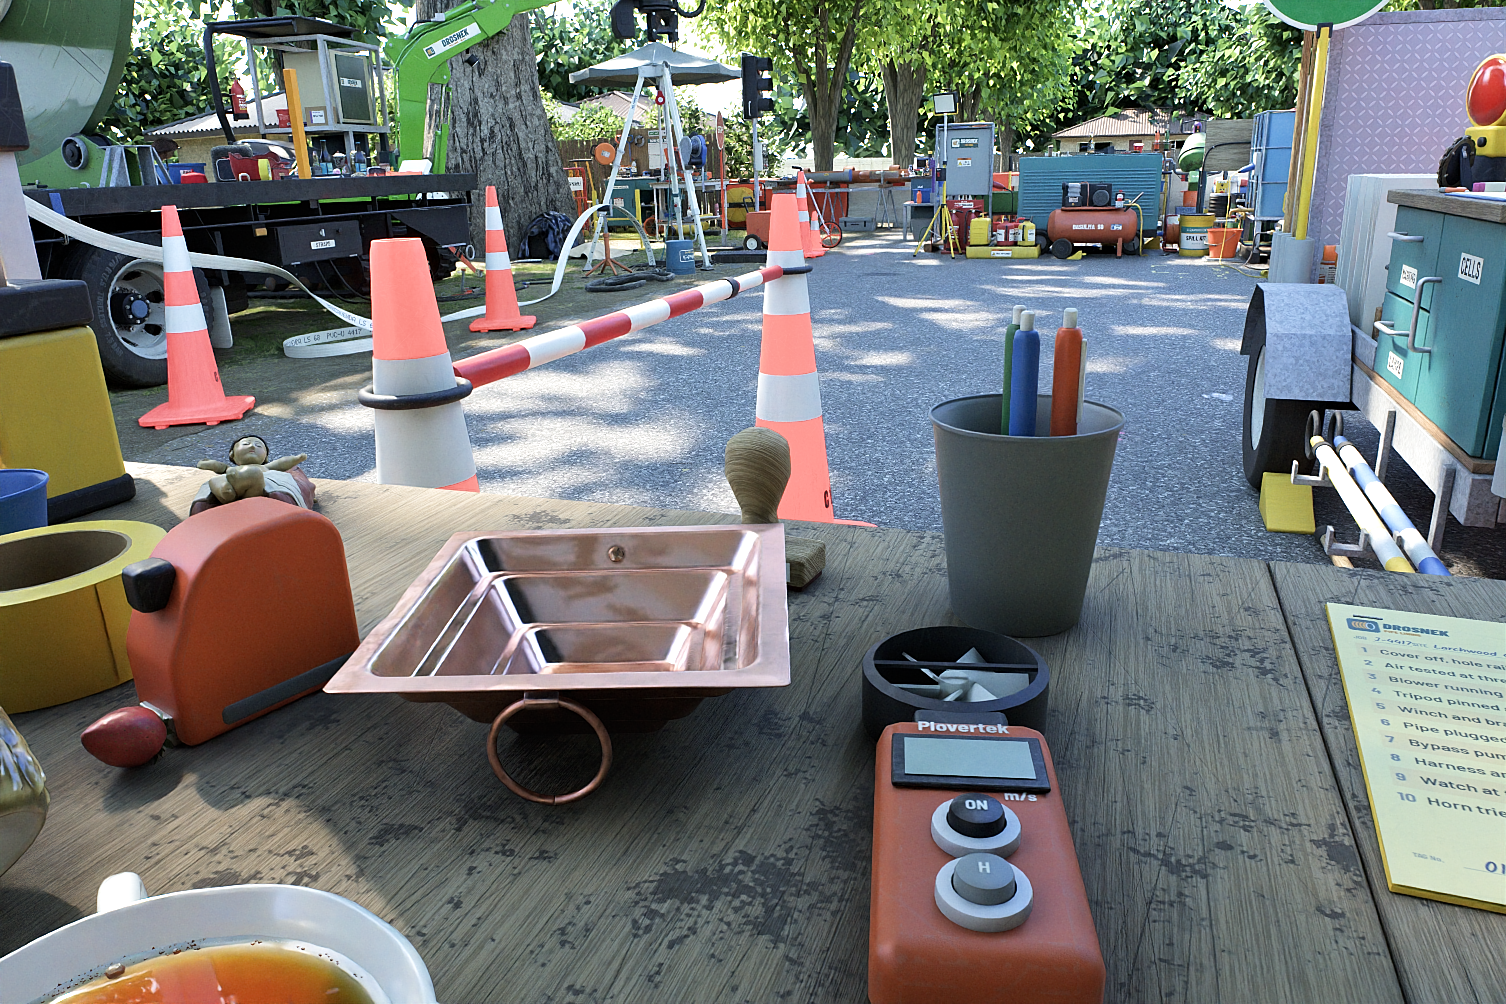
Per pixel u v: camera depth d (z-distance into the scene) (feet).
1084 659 1.407
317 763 1.212
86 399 2.139
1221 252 30.554
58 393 2.083
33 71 16.781
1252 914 0.920
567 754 1.218
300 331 22.497
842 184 51.707
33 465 2.051
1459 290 6.078
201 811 1.123
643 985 0.866
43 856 1.049
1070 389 1.438
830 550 1.836
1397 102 11.195
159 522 2.104
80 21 16.139
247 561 1.262
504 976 0.879
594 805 1.118
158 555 1.275
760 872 1.003
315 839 1.071
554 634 1.454
